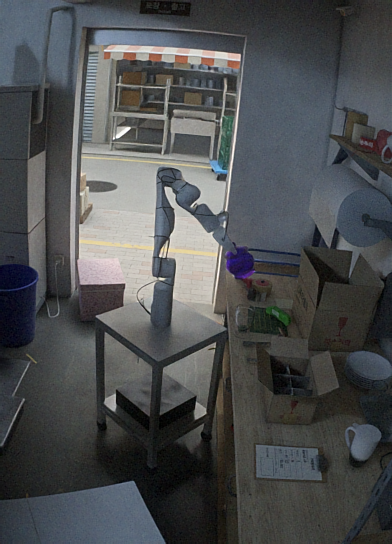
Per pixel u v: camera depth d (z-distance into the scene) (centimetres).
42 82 285.1
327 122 327.1
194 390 298.9
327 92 317.7
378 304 197.6
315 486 129.7
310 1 288.7
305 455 142.1
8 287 332.1
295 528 114.2
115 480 222.2
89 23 300.9
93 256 473.9
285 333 208.1
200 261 488.7
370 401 169.8
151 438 217.2
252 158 340.9
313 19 294.8
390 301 183.2
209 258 498.2
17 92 282.0
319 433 152.8
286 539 110.4
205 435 255.0
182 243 529.5
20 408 247.4
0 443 217.7
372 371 179.9
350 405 167.7
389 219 196.0
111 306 362.2
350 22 275.2
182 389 248.4
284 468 136.4
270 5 292.3
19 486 206.0
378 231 198.5
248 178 347.1
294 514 119.2
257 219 359.8
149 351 203.7
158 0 293.4
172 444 252.1
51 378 292.0
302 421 155.7
